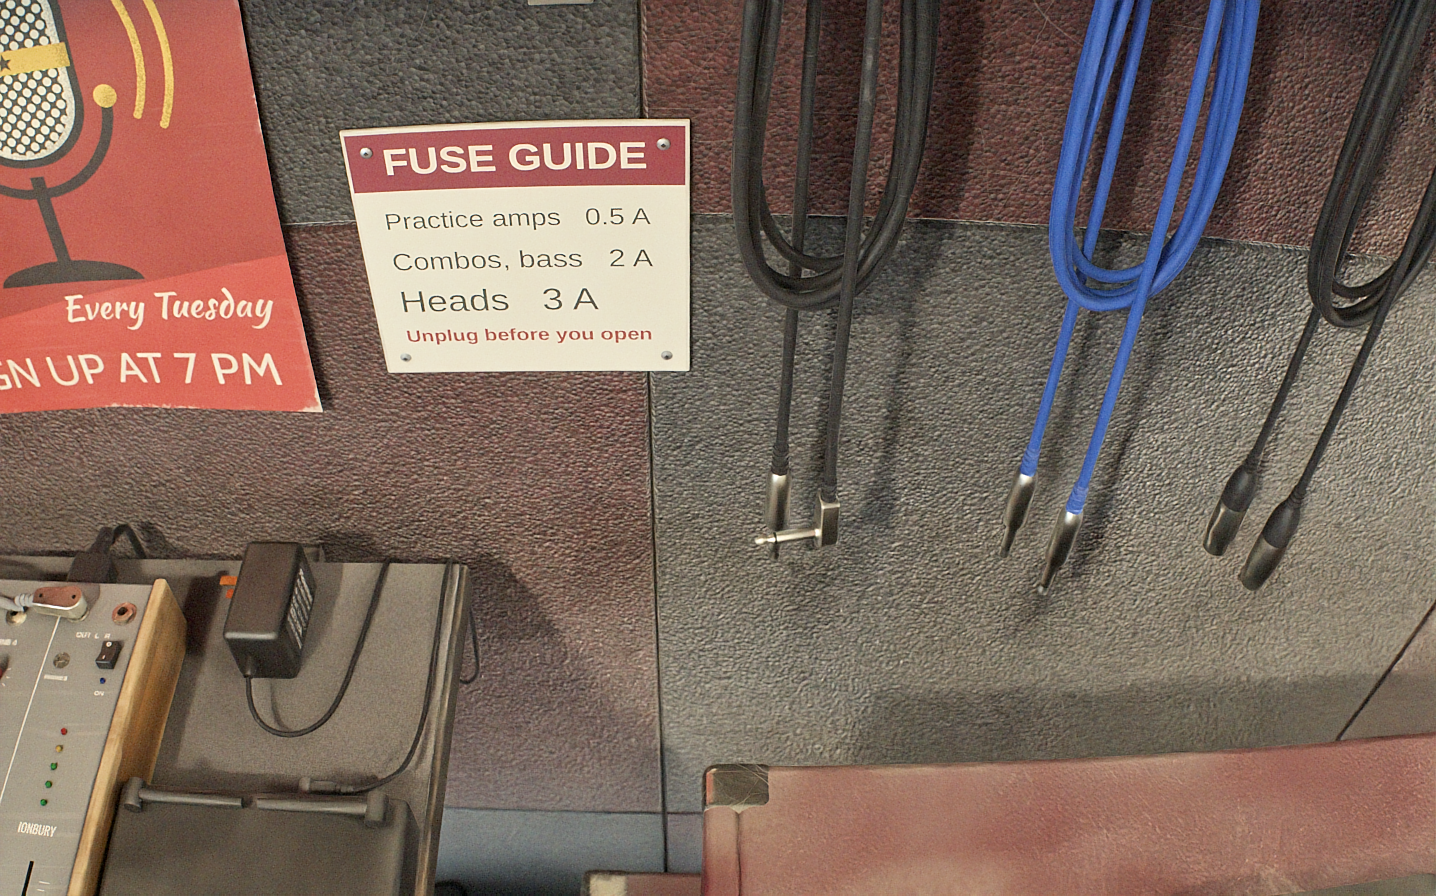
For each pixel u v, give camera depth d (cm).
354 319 62.0
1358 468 70.0
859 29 49.4
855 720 91.6
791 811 56.6
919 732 93.1
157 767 61.6
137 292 59.5
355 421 67.7
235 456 69.8
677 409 67.0
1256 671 87.6
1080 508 61.4
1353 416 66.5
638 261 58.8
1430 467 69.8
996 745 94.9
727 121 53.2
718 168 55.2
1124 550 76.2
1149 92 51.0
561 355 63.5
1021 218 56.9
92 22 47.3
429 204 56.0
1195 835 55.0
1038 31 49.0
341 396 66.2
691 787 99.7
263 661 64.1
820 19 44.3
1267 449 68.8
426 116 52.8
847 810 56.6
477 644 80.1
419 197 55.7
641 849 109.0
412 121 52.9
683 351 63.3
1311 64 48.9
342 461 70.2
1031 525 74.3
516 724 92.3
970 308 61.3
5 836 53.0
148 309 60.4
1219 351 63.0
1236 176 54.2
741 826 56.2
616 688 88.2
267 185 54.6
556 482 71.5
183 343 62.2
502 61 50.7
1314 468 59.0
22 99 50.0
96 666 60.2
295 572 65.7
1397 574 78.5
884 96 52.0
